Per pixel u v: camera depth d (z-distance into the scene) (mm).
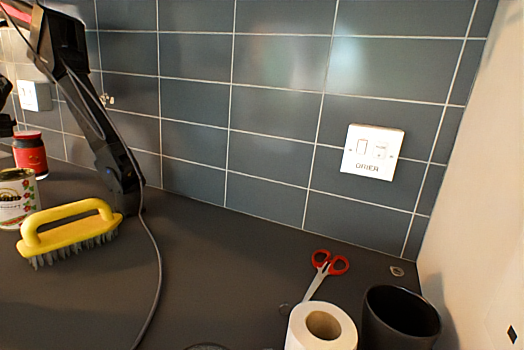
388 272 527
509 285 158
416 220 540
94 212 652
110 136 615
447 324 349
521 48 314
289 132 600
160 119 739
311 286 468
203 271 489
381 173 501
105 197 730
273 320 402
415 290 485
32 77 916
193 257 523
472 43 438
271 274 495
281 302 435
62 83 587
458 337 312
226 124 660
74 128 895
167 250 537
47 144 979
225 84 633
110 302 410
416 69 477
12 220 553
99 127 587
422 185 520
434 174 507
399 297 372
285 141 609
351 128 502
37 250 451
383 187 550
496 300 168
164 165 775
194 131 703
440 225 463
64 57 574
